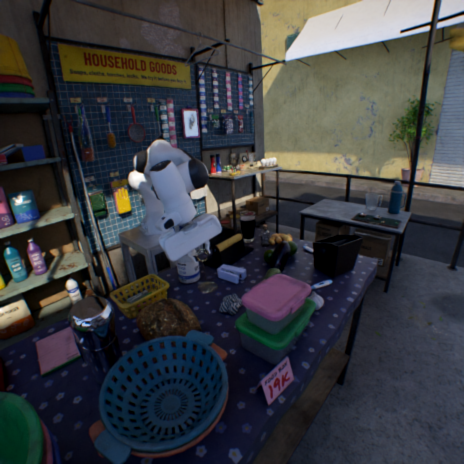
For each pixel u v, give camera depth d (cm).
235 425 41.2
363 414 105.8
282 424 85.3
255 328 55.5
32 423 27.7
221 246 98.9
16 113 134.6
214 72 240.8
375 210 223.3
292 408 91.1
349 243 81.9
